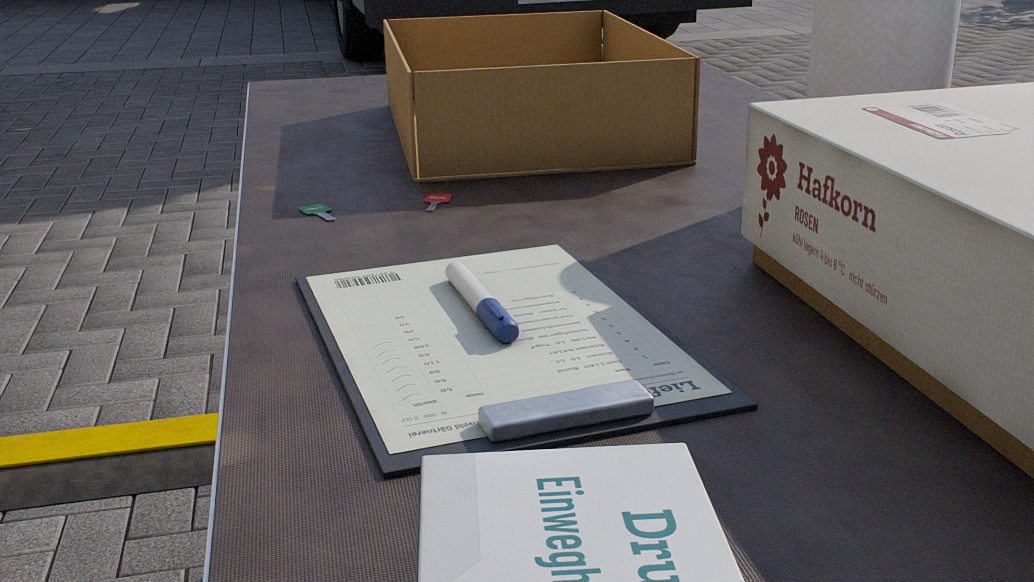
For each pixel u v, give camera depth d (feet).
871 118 2.617
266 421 2.156
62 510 6.622
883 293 2.270
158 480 6.829
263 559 1.730
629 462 1.533
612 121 3.771
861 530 1.774
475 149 3.724
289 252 3.090
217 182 13.352
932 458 1.979
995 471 1.936
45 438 7.090
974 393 2.004
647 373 2.286
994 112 2.645
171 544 6.262
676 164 3.866
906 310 2.193
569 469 1.519
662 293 2.744
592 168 3.819
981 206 1.958
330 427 2.127
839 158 2.391
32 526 6.464
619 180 3.713
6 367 8.530
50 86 19.348
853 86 3.230
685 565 1.310
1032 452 1.904
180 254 10.906
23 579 5.997
